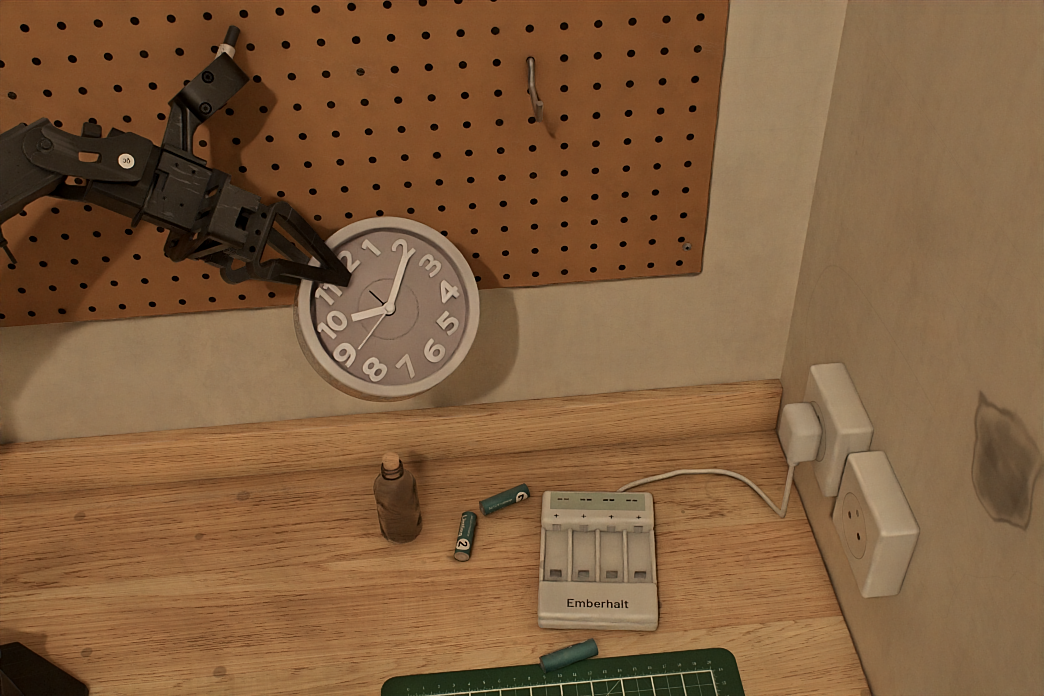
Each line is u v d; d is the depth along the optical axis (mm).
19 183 682
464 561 1017
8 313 934
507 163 881
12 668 935
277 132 844
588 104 853
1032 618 634
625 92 849
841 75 867
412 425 1077
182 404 1054
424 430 1083
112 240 895
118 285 925
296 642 958
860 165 843
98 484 1091
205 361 1021
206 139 842
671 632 955
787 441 903
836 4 842
